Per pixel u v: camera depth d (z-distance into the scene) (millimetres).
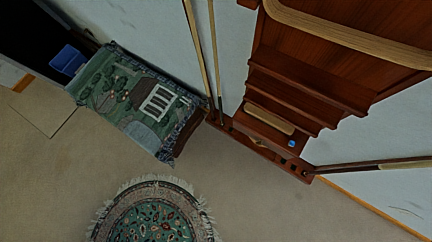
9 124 1910
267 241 1313
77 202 1580
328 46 399
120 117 1223
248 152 1515
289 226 1323
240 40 567
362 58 380
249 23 487
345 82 444
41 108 1915
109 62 1375
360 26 333
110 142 1707
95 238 1465
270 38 474
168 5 631
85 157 1695
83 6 1187
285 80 467
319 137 816
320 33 306
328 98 430
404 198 860
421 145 516
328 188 1362
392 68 365
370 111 508
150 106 1218
